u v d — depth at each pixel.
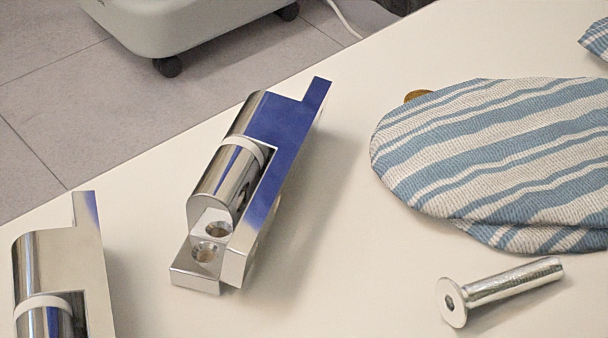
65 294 0.314
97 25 1.801
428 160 0.383
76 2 1.724
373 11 1.727
